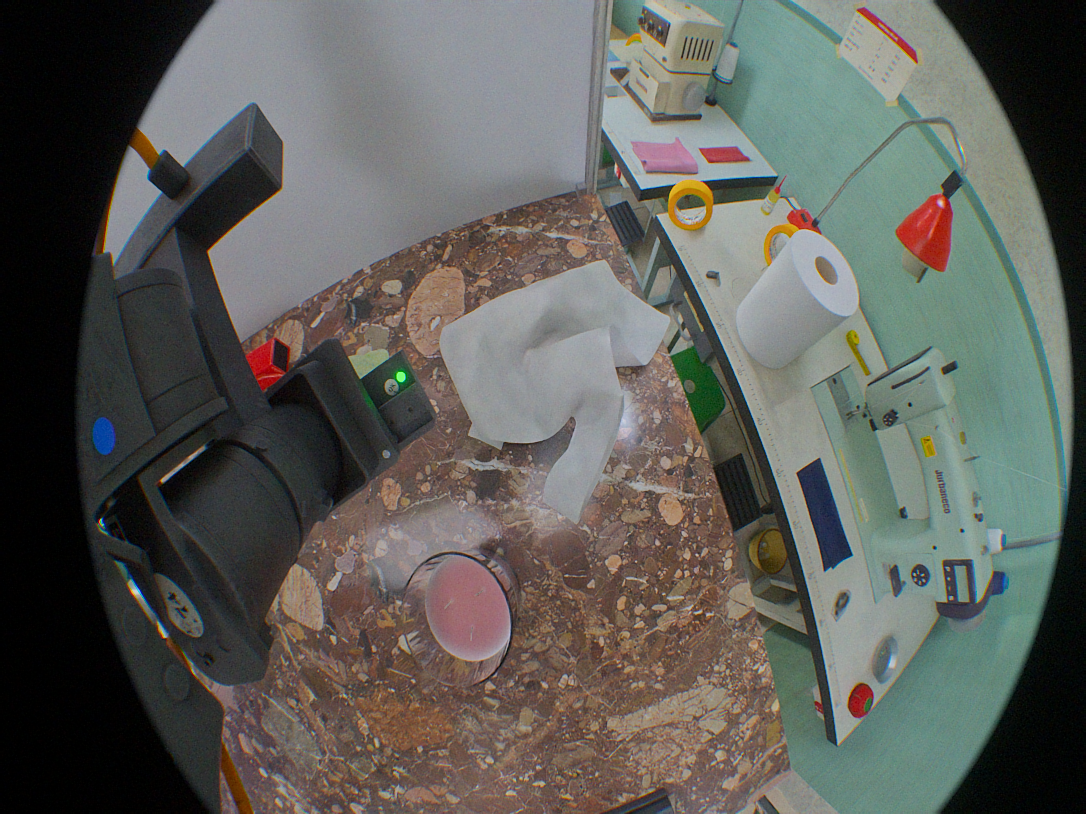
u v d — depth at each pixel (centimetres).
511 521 39.3
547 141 43.7
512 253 50.4
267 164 7.0
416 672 33.3
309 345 45.3
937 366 32.1
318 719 29.4
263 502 7.4
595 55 31.8
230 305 37.5
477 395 38.0
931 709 27.2
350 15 17.6
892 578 39.9
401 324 46.5
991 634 24.4
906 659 40.6
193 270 6.4
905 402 37.6
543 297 39.0
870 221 54.1
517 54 30.1
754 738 31.2
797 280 40.7
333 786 26.1
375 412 14.5
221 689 26.9
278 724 27.7
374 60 23.5
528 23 26.9
